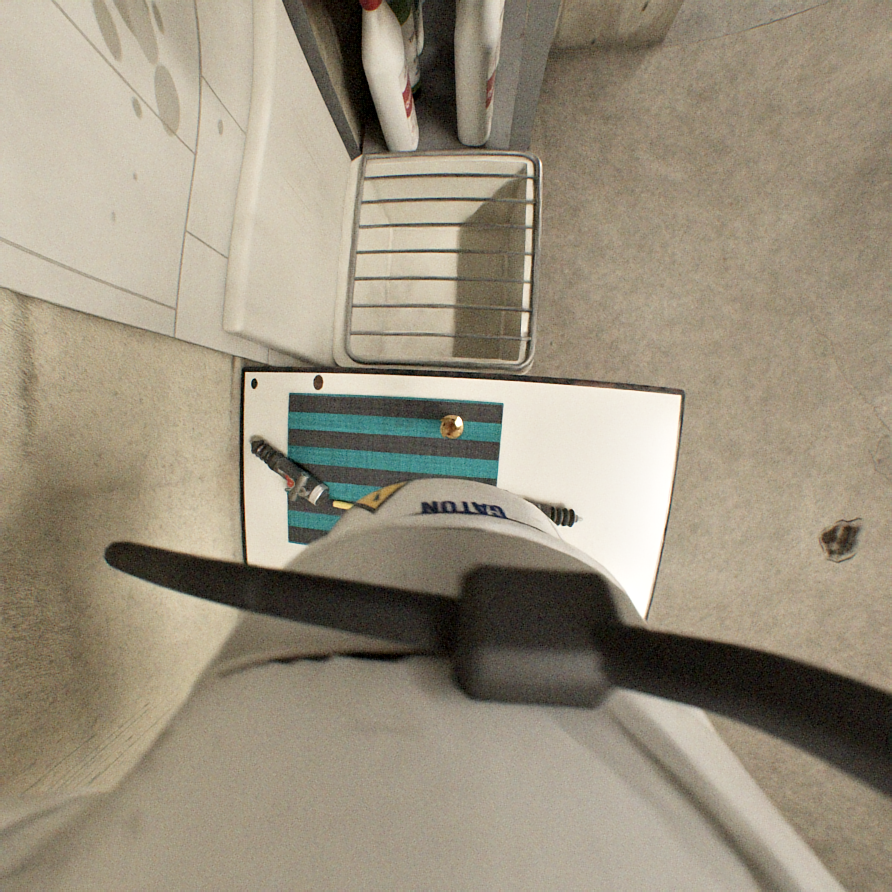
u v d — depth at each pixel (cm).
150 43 19.4
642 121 93.3
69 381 17.7
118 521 22.1
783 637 106.0
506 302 67.1
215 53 23.8
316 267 45.2
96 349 19.3
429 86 56.2
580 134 96.6
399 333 51.9
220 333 31.2
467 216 63.7
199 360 29.8
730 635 108.6
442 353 70.8
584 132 96.3
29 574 16.0
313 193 40.8
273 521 37.0
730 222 93.7
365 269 58.5
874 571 99.4
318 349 49.2
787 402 97.7
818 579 102.1
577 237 101.3
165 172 21.2
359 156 50.2
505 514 7.7
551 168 99.4
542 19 29.9
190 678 29.1
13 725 15.9
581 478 32.5
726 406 101.0
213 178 26.1
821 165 88.4
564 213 100.8
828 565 101.1
